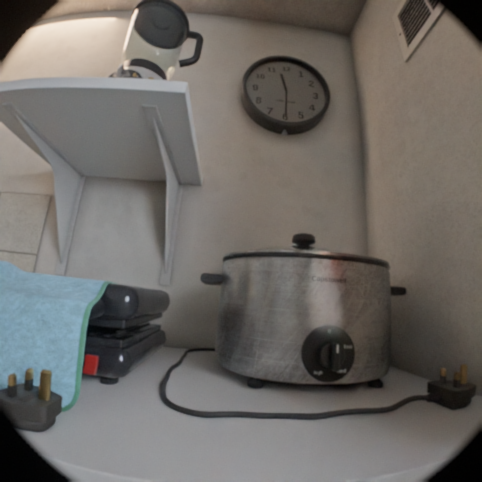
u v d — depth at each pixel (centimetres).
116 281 57.7
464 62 35.7
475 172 34.9
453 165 39.4
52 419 17.0
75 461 13.5
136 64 50.2
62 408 19.7
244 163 67.4
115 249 59.3
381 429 21.7
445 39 39.3
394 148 56.6
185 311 57.7
